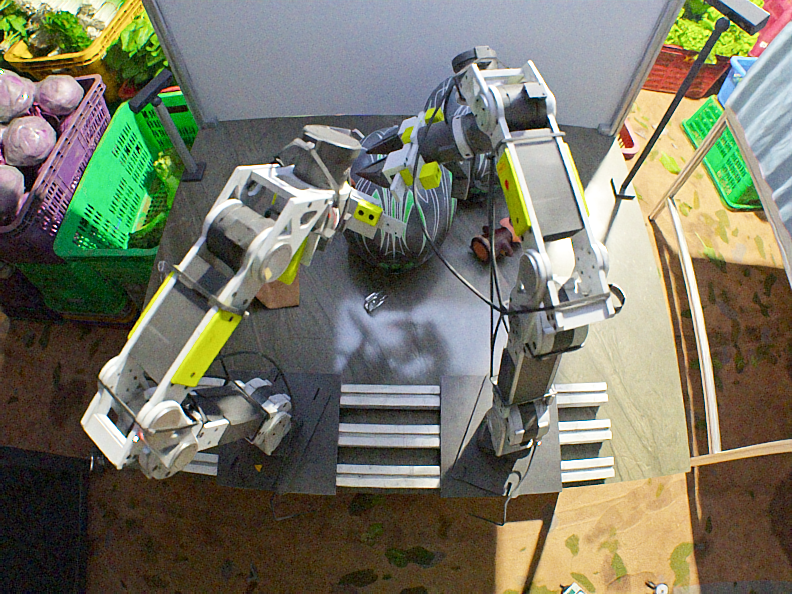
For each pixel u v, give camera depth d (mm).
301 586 1358
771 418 1592
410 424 831
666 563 1362
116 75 1366
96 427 343
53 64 1264
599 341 903
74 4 1248
